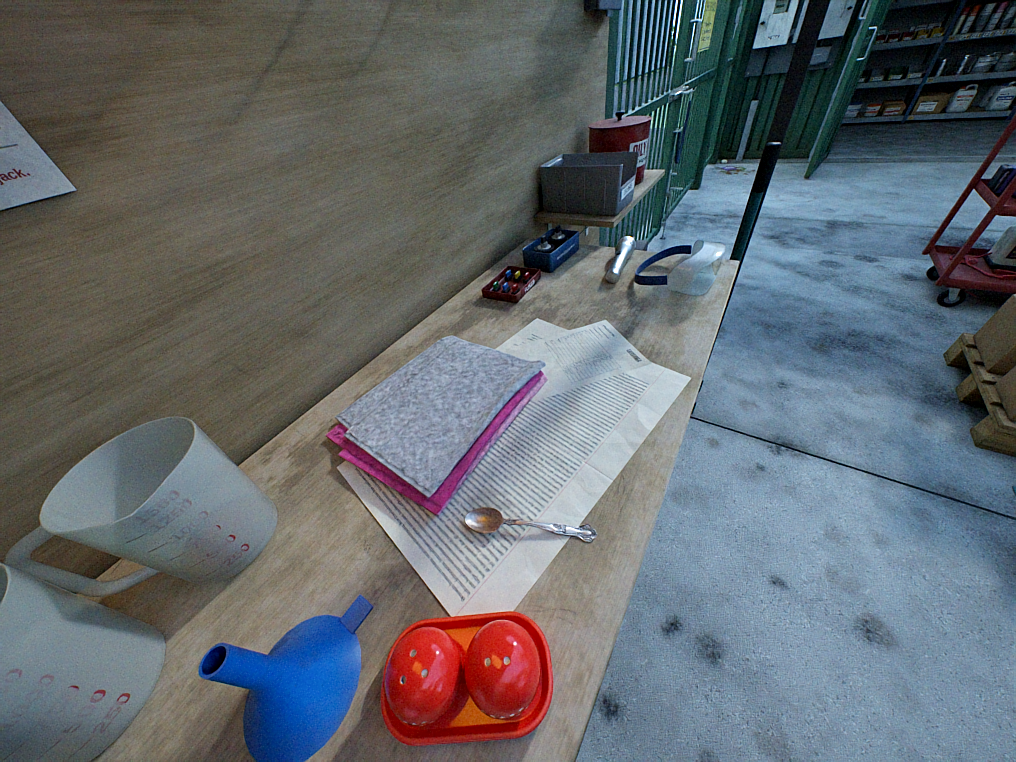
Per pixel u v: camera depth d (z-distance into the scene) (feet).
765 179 3.110
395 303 2.282
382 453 1.543
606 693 3.019
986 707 2.627
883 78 14.736
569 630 1.038
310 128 1.580
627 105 5.382
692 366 1.788
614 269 2.484
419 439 1.573
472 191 2.590
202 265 1.396
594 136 3.478
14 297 1.037
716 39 9.199
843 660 2.951
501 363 1.894
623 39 4.662
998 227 7.752
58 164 1.036
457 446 1.505
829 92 12.029
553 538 1.241
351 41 1.617
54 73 0.984
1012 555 3.308
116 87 1.086
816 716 2.735
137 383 1.330
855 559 3.483
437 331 2.380
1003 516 3.562
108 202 1.141
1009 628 2.934
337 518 1.426
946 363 5.128
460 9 2.057
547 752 0.858
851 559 3.489
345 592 1.207
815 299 6.728
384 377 2.083
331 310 1.920
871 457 4.242
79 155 1.064
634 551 1.175
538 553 1.210
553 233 3.096
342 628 1.109
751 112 13.242
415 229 2.247
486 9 2.218
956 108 14.193
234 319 1.543
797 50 2.924
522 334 2.204
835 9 10.585
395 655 0.891
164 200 1.251
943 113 14.423
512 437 1.606
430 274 2.472
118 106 1.101
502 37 2.402
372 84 1.755
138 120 1.145
